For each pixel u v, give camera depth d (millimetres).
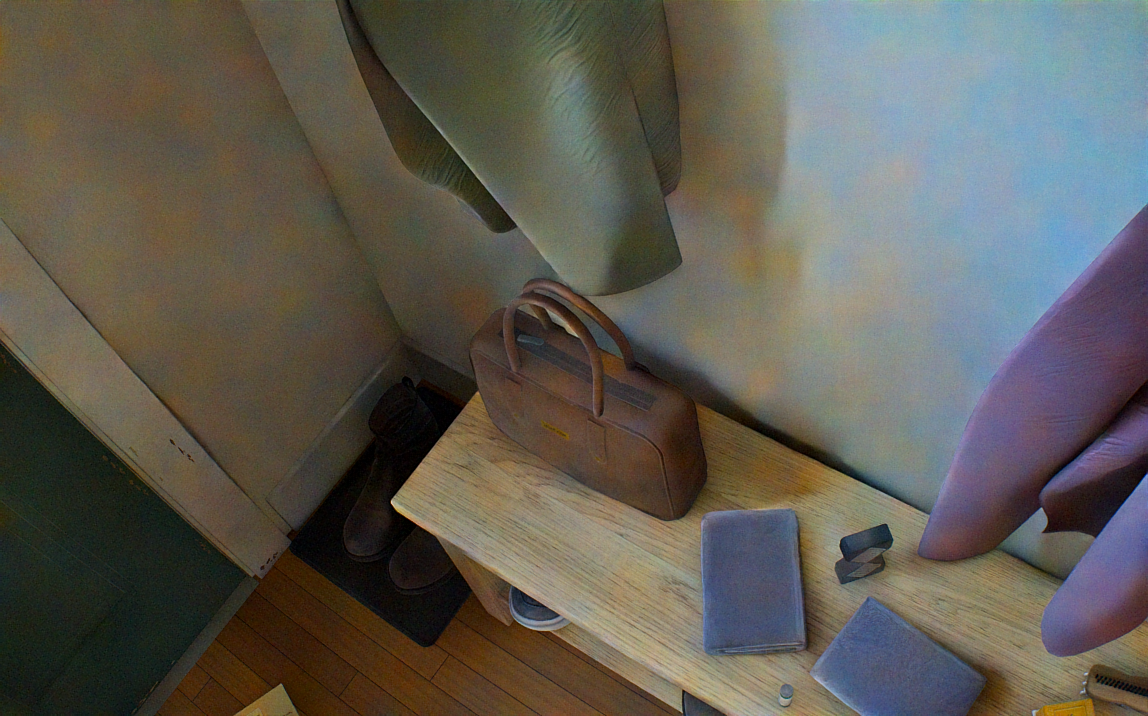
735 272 1040
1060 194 691
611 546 1183
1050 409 689
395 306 1760
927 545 996
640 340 1292
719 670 1073
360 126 1301
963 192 754
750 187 917
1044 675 998
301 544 1761
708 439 1244
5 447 1187
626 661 1424
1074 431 704
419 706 1563
